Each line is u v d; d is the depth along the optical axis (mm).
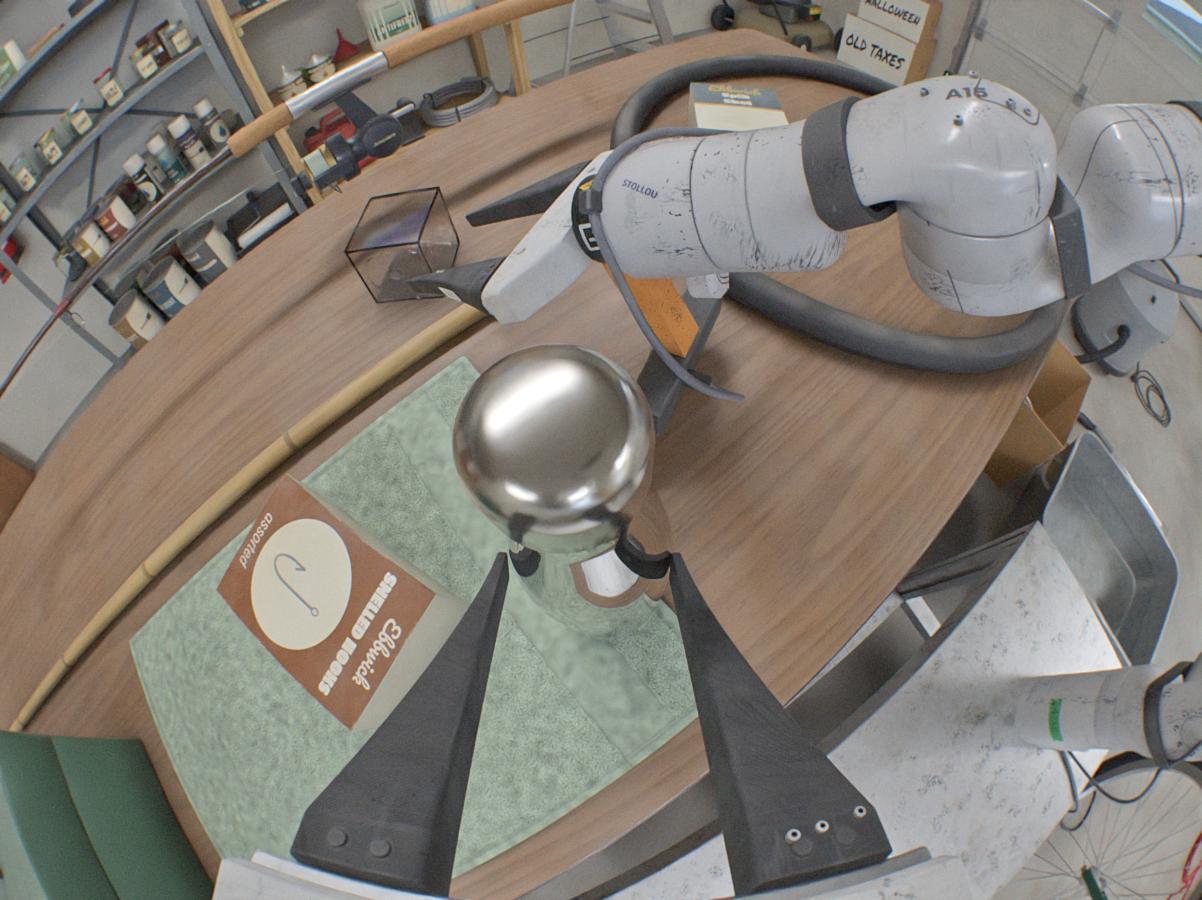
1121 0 651
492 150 550
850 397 383
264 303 471
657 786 276
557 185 311
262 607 266
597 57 2082
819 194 157
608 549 131
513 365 98
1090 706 290
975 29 1496
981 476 1091
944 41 1759
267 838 247
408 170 548
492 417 93
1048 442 854
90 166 887
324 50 1279
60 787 142
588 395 94
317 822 70
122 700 289
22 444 1193
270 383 423
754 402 386
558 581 145
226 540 358
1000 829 346
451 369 409
